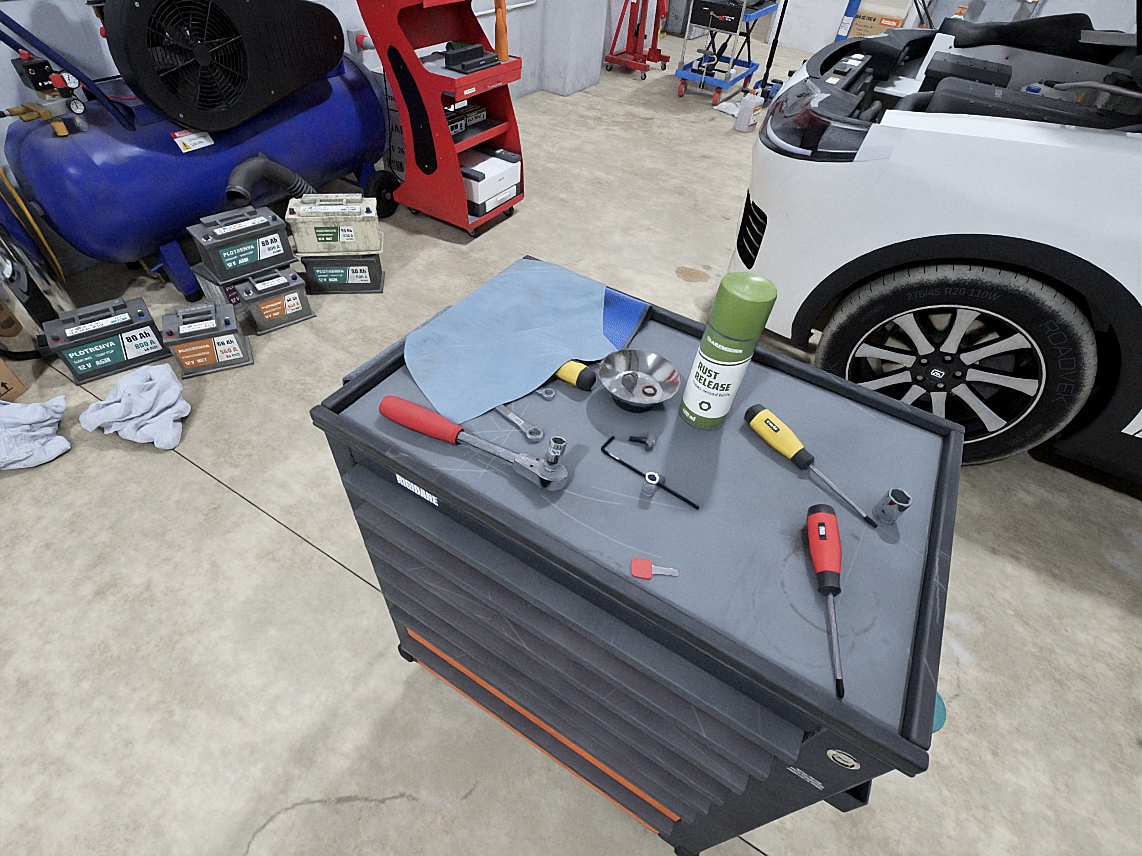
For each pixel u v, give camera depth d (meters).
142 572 1.497
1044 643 1.569
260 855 1.111
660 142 4.077
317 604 1.475
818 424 0.744
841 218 1.638
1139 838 1.257
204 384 2.000
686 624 0.515
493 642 0.798
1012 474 2.019
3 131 2.023
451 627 0.887
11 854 1.082
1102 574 1.748
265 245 2.137
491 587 0.690
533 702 0.892
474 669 0.920
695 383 0.682
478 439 0.647
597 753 0.849
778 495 0.653
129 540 1.558
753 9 4.488
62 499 1.630
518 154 2.913
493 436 0.681
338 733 1.271
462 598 0.758
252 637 1.403
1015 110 1.864
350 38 3.007
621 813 1.209
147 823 1.132
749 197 2.134
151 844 1.109
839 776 0.539
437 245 2.804
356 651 1.400
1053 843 1.237
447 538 0.644
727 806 0.753
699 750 0.653
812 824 1.224
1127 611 1.663
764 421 0.696
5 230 1.785
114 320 1.913
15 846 1.091
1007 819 1.261
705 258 2.936
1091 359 1.513
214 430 1.857
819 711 0.476
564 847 1.160
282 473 1.759
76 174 1.824
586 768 0.970
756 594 0.562
